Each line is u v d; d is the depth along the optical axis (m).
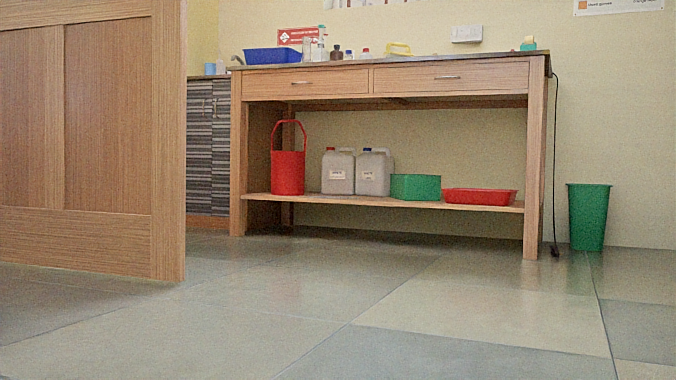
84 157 1.931
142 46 1.822
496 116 3.140
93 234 1.919
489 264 2.307
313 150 3.565
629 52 2.883
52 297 1.620
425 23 3.271
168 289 1.749
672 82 2.816
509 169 3.123
